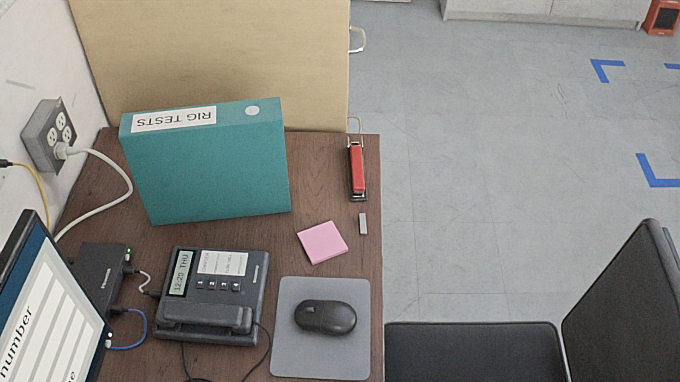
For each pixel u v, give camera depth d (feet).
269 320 3.125
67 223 3.653
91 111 4.250
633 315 2.874
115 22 3.837
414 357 3.835
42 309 2.054
